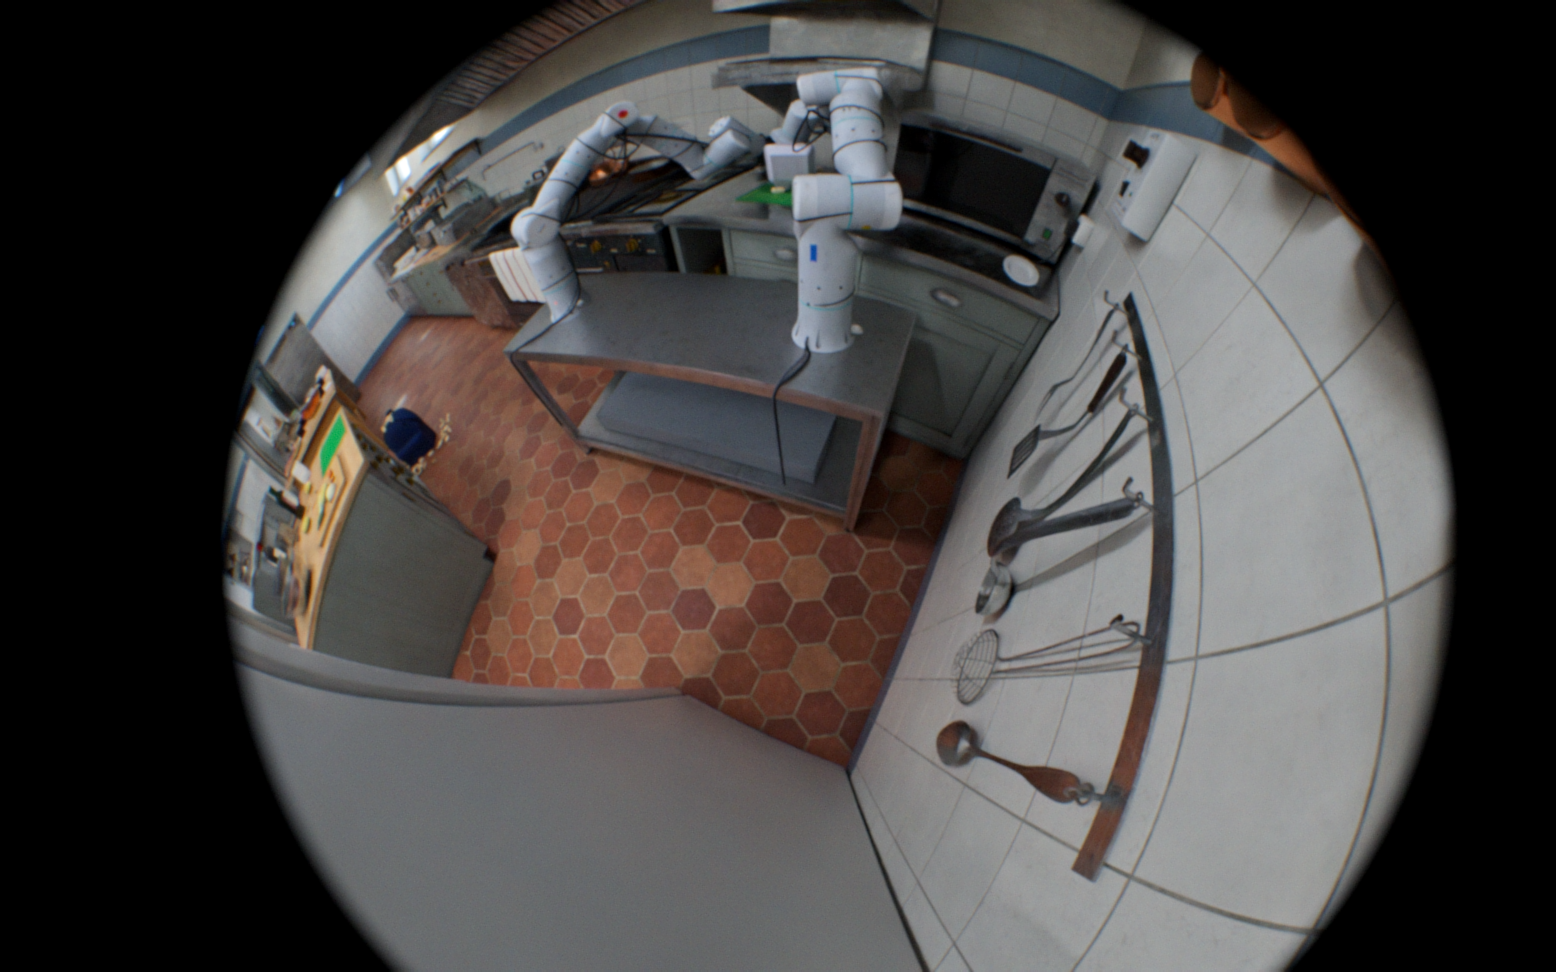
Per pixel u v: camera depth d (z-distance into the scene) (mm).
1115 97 306
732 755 774
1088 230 590
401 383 1726
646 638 1286
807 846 456
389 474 755
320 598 353
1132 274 379
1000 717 414
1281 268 83
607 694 715
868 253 851
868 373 829
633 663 1250
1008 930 177
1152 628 222
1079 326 601
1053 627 390
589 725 502
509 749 283
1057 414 617
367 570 592
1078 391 539
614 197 962
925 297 922
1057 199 625
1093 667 286
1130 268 386
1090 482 420
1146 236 312
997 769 356
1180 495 238
